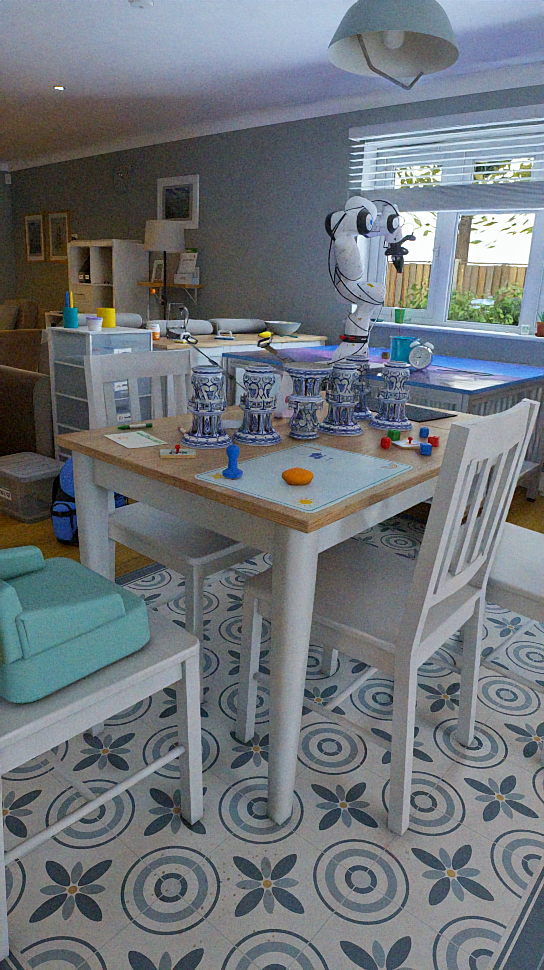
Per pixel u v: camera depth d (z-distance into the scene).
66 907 1.115
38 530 2.821
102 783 1.412
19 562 1.222
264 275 4.823
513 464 1.316
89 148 5.844
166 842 1.267
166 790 1.403
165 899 1.143
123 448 1.433
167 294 5.592
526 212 3.654
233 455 1.221
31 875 1.173
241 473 1.237
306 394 1.563
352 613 1.330
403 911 1.140
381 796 1.414
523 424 1.283
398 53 1.687
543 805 1.401
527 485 3.804
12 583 1.204
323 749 1.557
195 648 1.183
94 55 3.434
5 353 6.099
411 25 1.402
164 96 4.192
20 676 0.966
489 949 1.071
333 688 1.802
